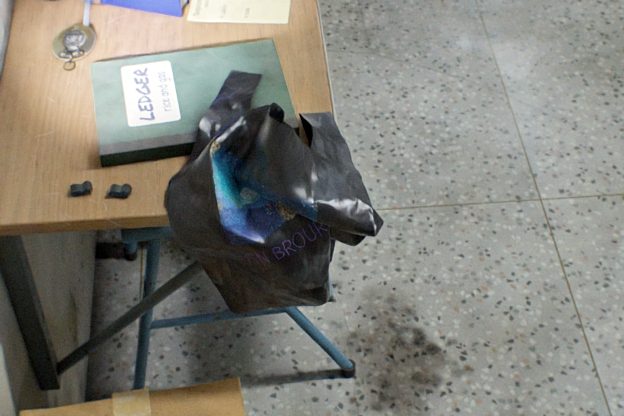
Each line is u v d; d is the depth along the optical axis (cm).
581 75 271.6
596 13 289.8
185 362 210.3
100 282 224.5
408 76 271.3
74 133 141.0
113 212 131.0
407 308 219.6
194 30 156.4
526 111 262.0
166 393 141.3
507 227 235.3
